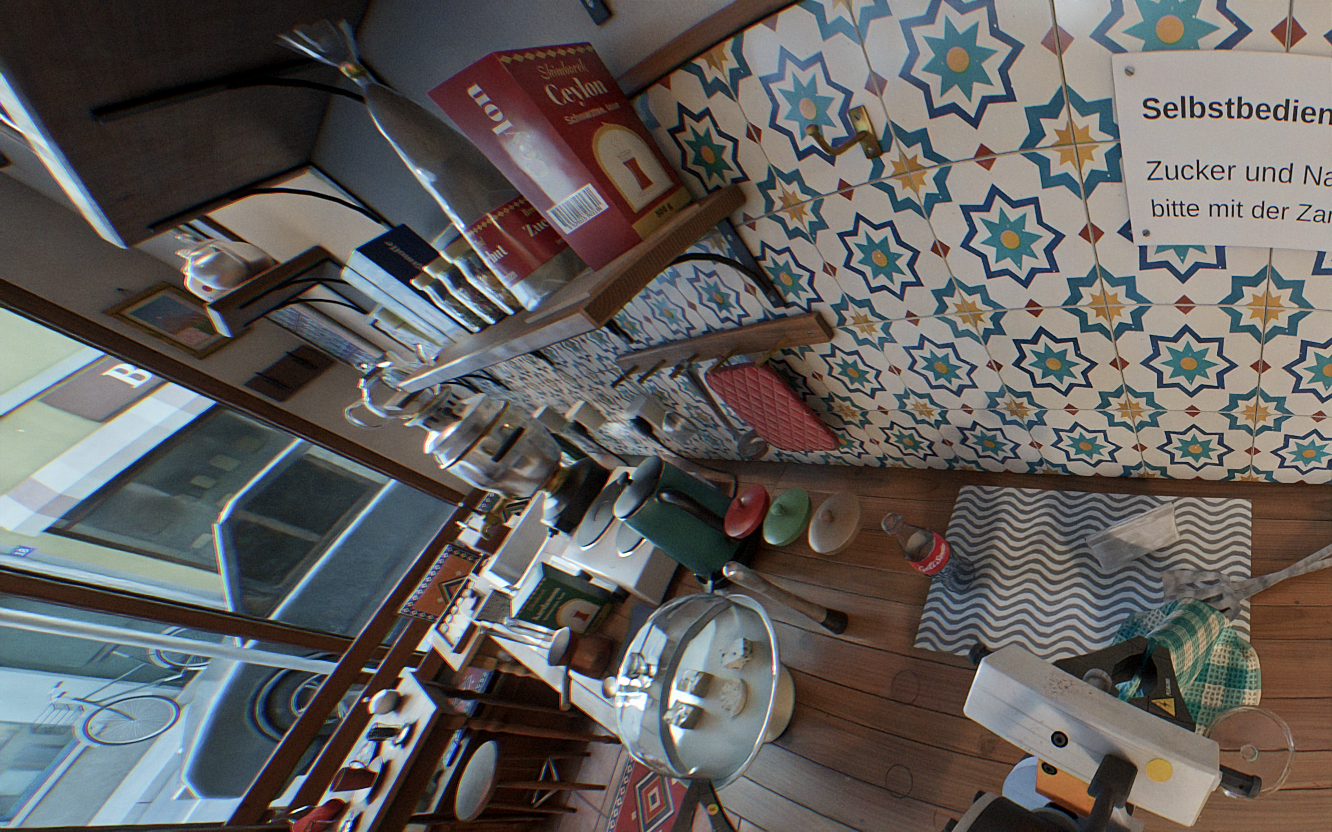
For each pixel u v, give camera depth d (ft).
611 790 2.347
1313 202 0.994
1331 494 2.106
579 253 0.456
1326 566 1.811
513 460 1.079
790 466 2.112
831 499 1.526
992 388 1.603
